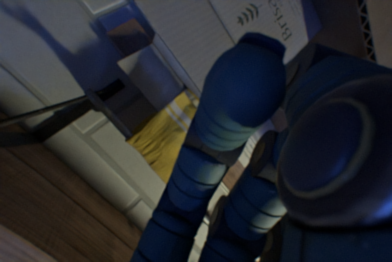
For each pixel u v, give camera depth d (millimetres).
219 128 57
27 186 210
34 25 360
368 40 84
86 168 392
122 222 374
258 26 285
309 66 66
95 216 289
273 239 105
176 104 384
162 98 421
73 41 387
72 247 189
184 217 98
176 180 91
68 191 281
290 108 63
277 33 304
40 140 349
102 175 405
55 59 373
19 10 352
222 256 93
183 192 91
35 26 361
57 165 330
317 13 358
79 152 386
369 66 51
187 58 213
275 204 79
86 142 395
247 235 91
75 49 388
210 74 50
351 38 349
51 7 373
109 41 414
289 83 77
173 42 205
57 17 377
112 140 418
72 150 381
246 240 96
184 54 211
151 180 457
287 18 317
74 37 388
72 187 305
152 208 458
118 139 424
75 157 383
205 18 238
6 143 241
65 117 373
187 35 218
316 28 354
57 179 284
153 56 424
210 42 237
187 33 218
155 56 427
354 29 338
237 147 74
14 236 148
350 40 352
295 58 85
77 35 391
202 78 221
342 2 326
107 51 416
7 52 343
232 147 70
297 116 55
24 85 352
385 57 88
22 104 348
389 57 89
